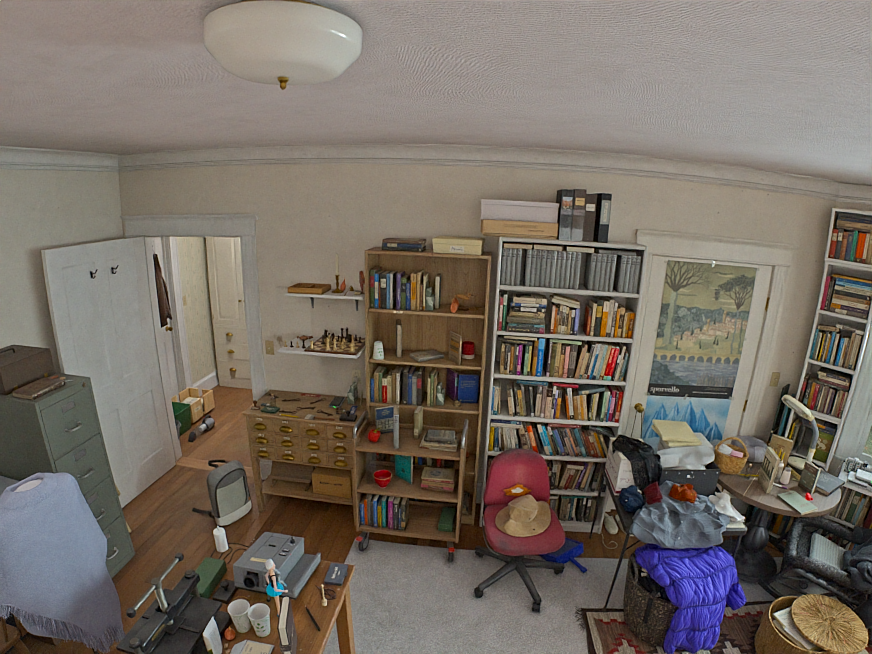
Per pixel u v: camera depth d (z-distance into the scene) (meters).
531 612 2.569
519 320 2.904
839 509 2.712
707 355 3.144
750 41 0.778
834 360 2.797
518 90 1.410
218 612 1.535
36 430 2.067
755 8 0.637
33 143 2.155
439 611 2.568
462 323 3.239
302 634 1.529
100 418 3.005
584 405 3.044
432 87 1.423
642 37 0.860
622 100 1.420
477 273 3.134
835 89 0.940
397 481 3.044
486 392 3.394
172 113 1.743
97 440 2.469
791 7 0.603
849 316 2.598
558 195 2.849
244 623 1.491
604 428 3.150
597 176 2.914
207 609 1.445
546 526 2.703
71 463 2.262
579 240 2.748
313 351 3.038
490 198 3.024
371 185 3.079
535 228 2.764
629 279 2.786
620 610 2.556
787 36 0.715
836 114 1.148
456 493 2.936
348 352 3.023
